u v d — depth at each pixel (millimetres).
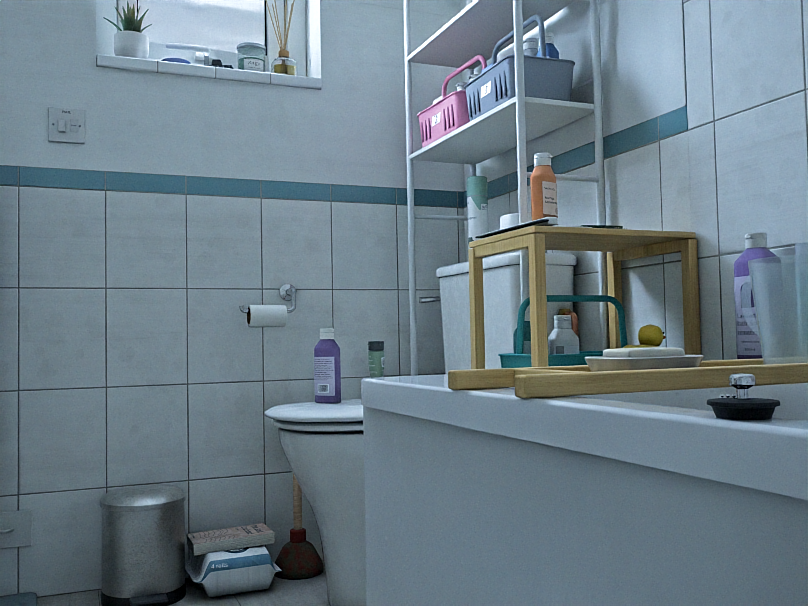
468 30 2037
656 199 1631
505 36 1935
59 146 2009
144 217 2072
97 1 2199
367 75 2338
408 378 1185
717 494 556
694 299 1509
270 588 1970
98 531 1994
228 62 2353
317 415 1677
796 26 1316
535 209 1589
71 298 1996
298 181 2243
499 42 1963
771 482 498
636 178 1689
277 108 2230
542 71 1774
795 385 1213
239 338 2150
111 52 2207
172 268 2093
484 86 1868
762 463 505
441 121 2085
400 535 1091
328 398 1859
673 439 579
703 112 1510
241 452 2138
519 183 1687
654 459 598
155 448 2055
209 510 2099
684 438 569
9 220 1951
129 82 2081
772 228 1362
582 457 703
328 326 2247
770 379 886
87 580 1979
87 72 2043
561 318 1570
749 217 1408
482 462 873
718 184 1475
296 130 2248
